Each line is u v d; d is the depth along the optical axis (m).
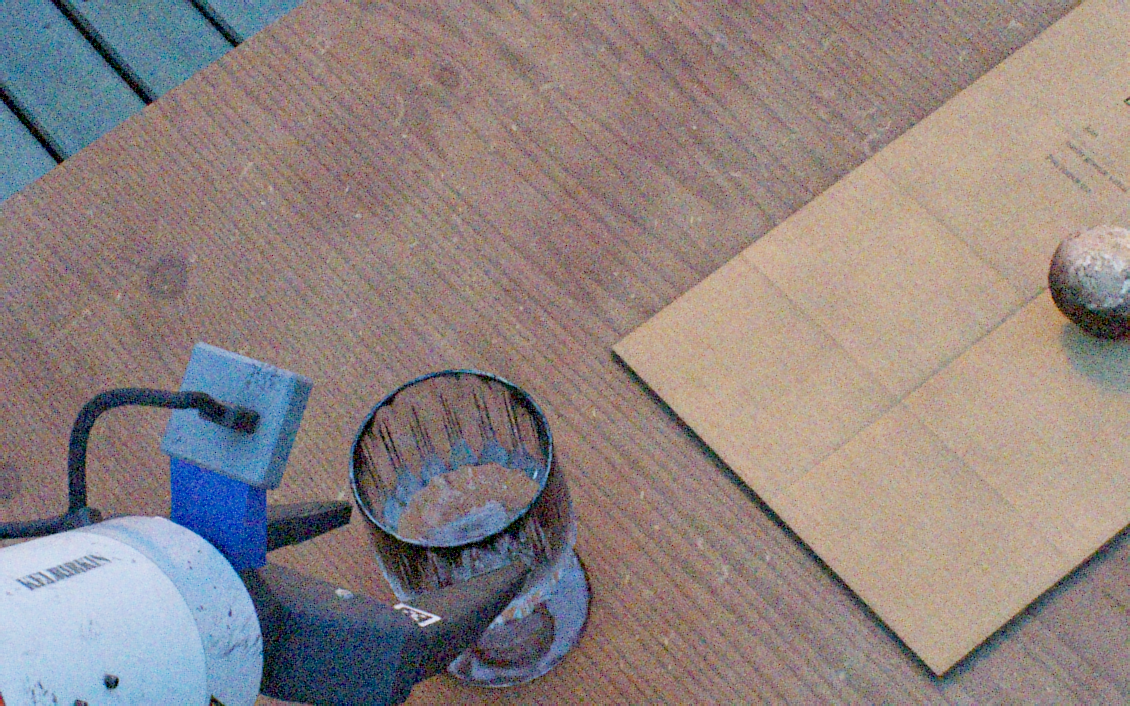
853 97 1.168
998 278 1.099
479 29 1.220
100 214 1.189
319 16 1.238
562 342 1.116
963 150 1.138
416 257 1.151
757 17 1.201
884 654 1.014
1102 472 1.041
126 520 0.749
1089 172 1.122
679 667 1.023
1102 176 1.120
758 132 1.164
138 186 1.196
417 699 1.031
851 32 1.188
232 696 0.731
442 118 1.193
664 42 1.200
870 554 1.034
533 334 1.120
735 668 1.020
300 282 1.153
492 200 1.163
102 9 2.313
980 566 1.025
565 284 1.132
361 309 1.140
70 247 1.181
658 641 1.031
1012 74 1.157
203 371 0.768
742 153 1.159
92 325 1.155
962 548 1.030
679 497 1.066
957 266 1.105
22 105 2.264
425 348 1.124
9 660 0.632
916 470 1.053
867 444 1.063
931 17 1.187
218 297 1.154
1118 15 1.168
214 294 1.155
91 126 2.238
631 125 1.176
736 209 1.142
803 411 1.075
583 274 1.134
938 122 1.148
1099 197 1.114
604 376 1.103
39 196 1.200
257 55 1.230
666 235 1.140
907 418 1.067
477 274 1.142
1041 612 1.015
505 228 1.154
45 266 1.177
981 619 1.012
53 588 0.671
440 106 1.197
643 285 1.126
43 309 1.164
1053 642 1.007
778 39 1.192
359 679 0.792
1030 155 1.132
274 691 0.790
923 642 1.010
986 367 1.075
